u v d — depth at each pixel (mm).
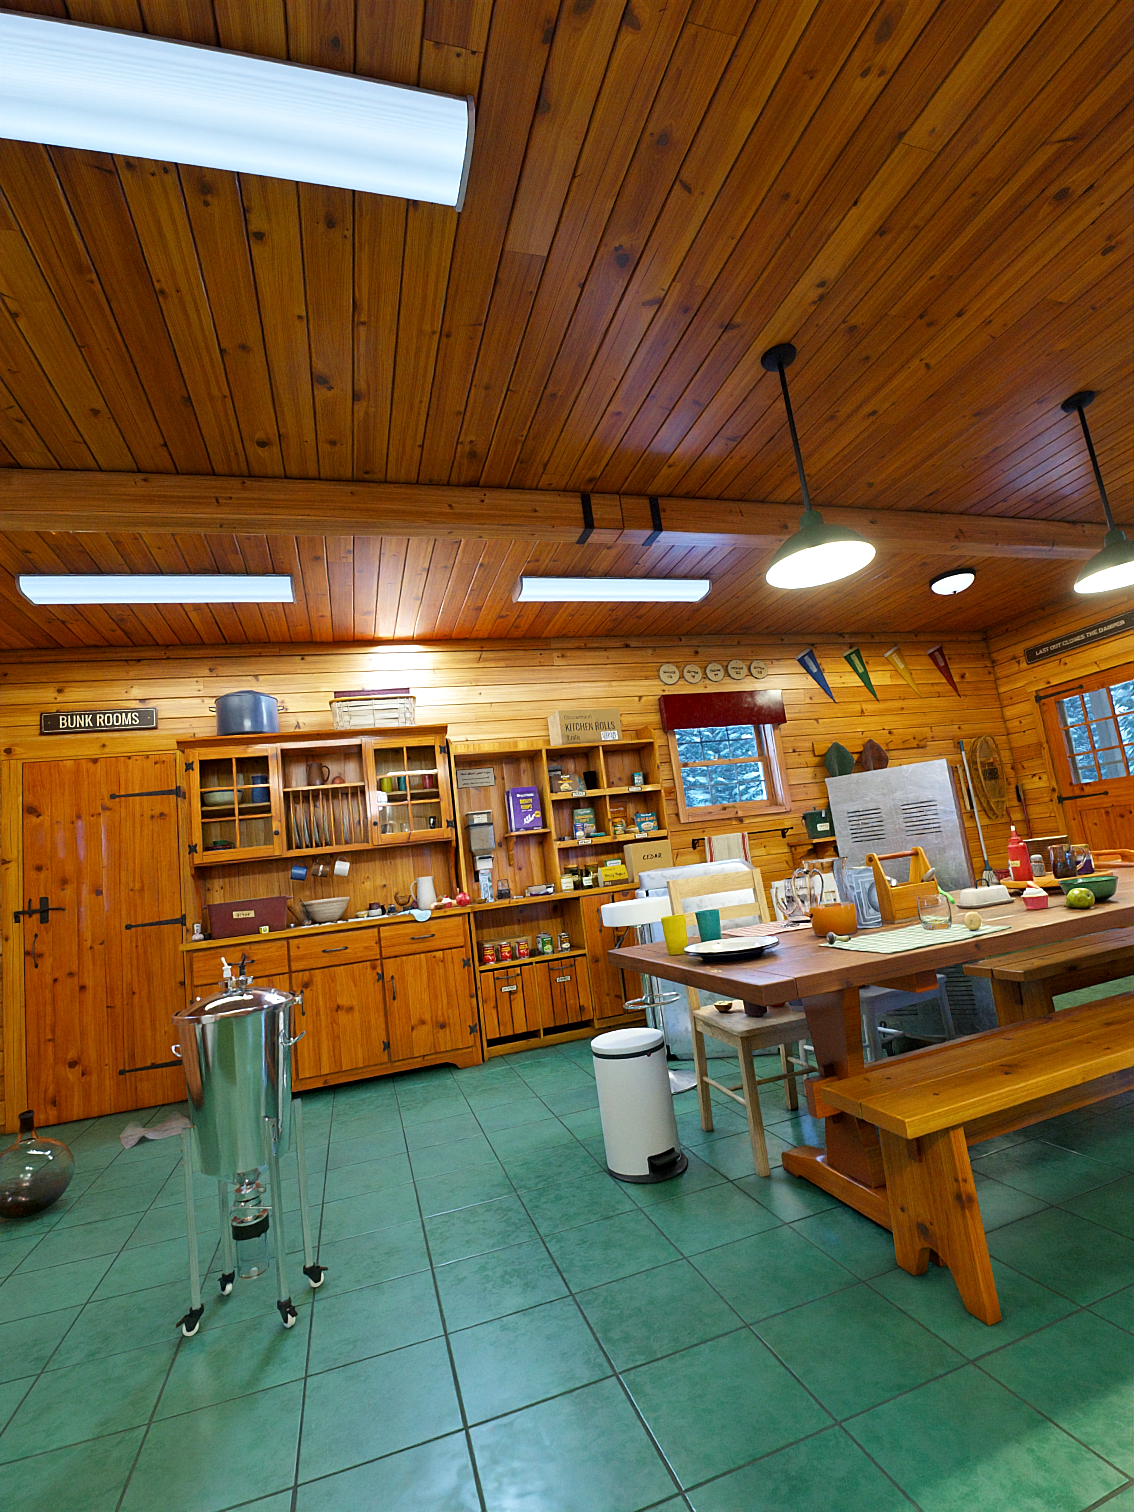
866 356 2479
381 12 1307
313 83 1378
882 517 3686
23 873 3894
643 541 3341
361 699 4317
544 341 2227
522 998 4166
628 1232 1972
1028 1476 1061
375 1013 3845
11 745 3976
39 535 2940
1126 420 3093
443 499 2956
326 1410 1405
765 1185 2144
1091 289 2263
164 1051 3934
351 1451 1290
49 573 3261
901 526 3716
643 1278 1741
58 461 2484
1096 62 1541
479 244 1847
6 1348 1725
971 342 2464
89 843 4009
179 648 4348
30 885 3884
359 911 4237
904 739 5922
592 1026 4321
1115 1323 1359
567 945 4334
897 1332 1429
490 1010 4099
